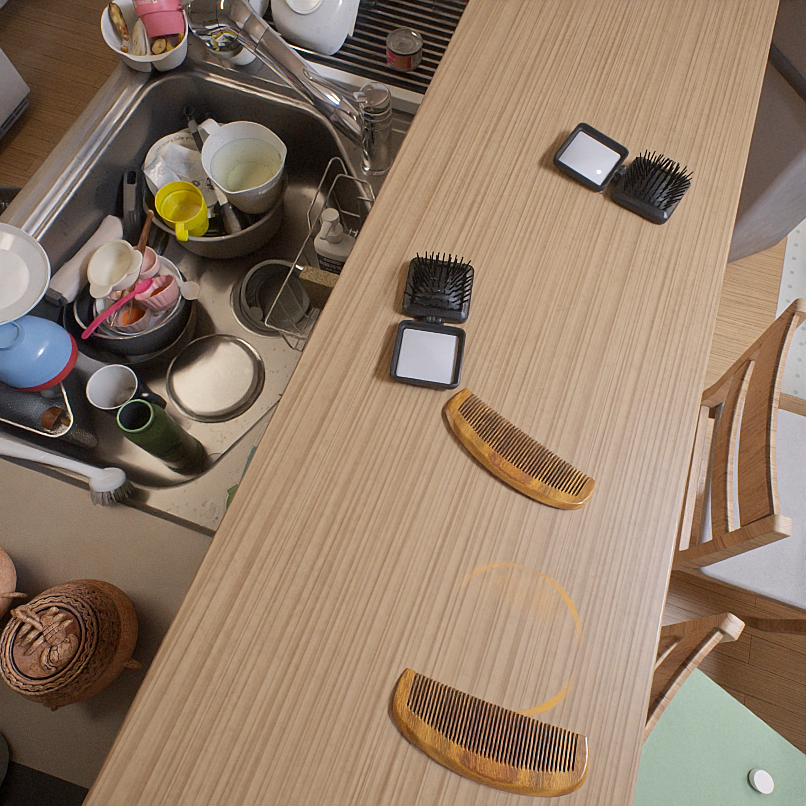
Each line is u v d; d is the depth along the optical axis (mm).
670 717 1005
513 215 603
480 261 580
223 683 433
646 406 525
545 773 411
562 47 696
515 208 606
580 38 703
